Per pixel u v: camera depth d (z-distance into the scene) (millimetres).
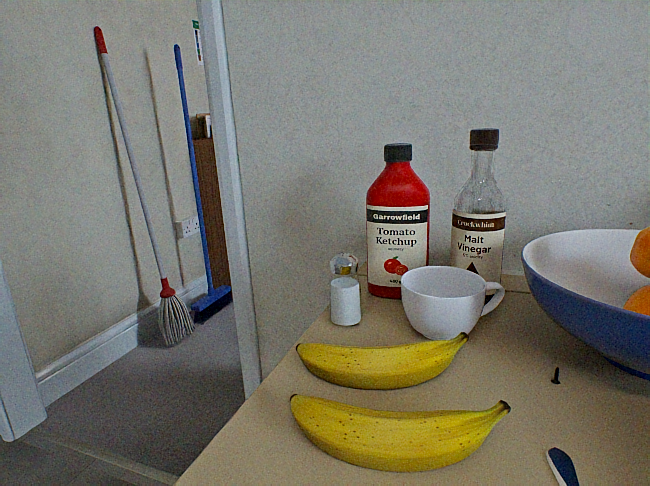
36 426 1433
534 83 539
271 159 715
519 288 572
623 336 315
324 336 474
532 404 353
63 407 1525
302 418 316
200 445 1319
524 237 599
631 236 486
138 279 1912
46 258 1510
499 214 486
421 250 531
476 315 428
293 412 326
